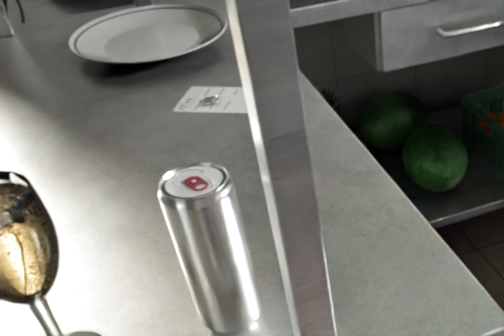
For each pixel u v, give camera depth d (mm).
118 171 798
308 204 449
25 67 1039
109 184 777
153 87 970
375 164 791
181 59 1043
